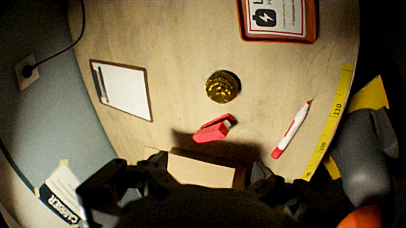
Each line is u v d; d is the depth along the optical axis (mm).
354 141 343
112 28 356
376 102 329
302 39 225
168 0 274
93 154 627
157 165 130
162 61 359
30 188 326
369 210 176
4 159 226
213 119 395
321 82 252
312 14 193
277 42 237
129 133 582
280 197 111
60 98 458
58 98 450
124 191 112
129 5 305
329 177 1406
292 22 215
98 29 373
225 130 343
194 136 395
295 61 254
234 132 393
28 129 343
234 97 322
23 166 312
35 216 310
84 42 421
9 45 203
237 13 235
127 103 483
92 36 395
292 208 105
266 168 140
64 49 430
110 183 89
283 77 279
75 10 362
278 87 293
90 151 611
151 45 346
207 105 379
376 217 140
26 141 334
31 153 353
